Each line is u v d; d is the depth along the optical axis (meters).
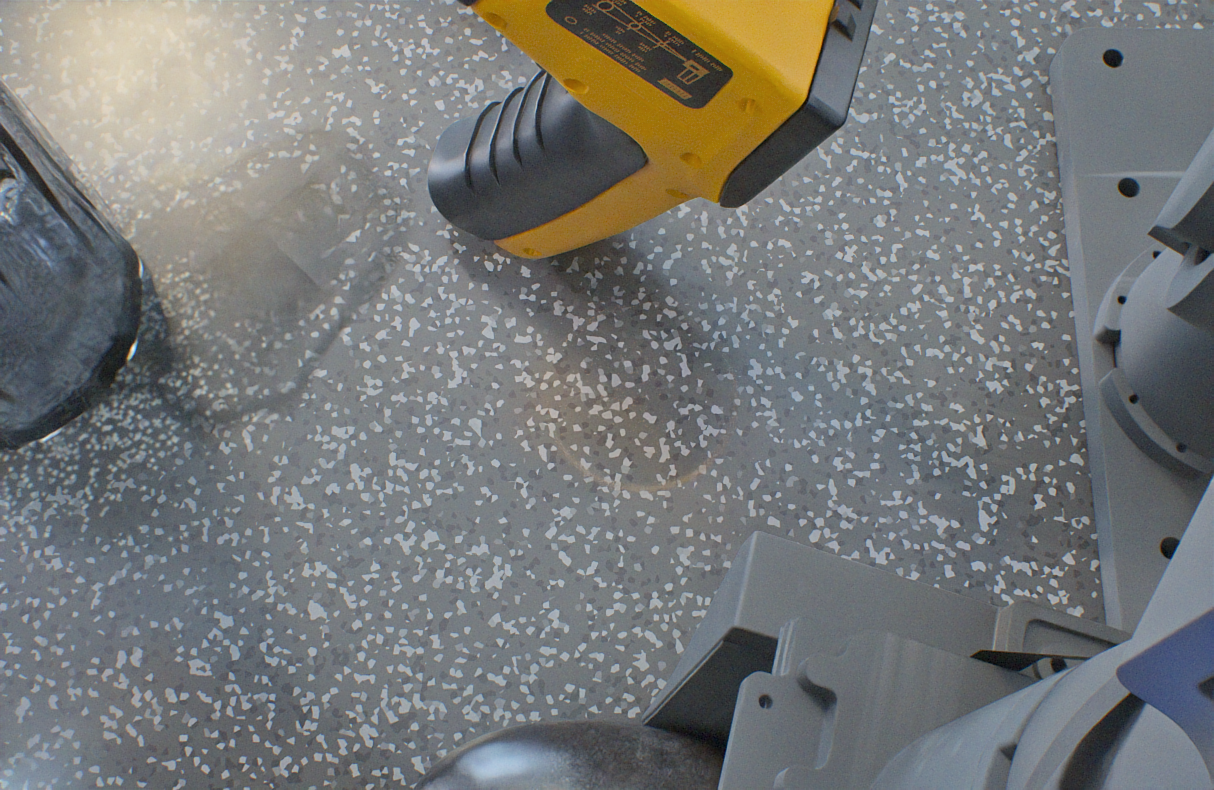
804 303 0.389
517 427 0.376
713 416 0.379
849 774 0.240
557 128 0.314
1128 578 0.358
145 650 0.356
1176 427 0.355
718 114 0.267
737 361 0.384
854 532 0.370
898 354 0.386
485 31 0.412
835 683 0.246
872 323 0.388
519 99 0.344
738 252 0.393
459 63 0.408
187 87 0.403
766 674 0.250
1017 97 0.410
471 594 0.363
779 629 0.273
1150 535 0.362
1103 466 0.368
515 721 0.353
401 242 0.390
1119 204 0.390
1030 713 0.193
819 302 0.389
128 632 0.357
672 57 0.252
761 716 0.247
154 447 0.372
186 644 0.357
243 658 0.356
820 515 0.371
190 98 0.402
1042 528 0.372
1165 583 0.132
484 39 0.411
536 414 0.377
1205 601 0.117
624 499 0.371
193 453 0.372
